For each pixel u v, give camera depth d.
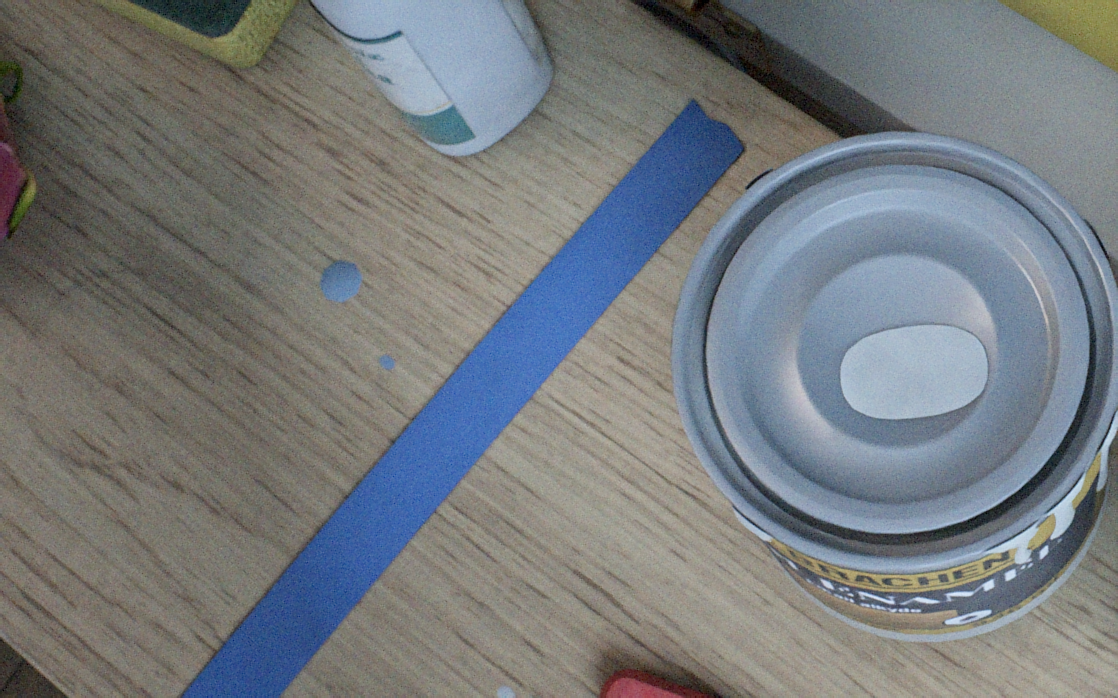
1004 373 0.460
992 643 0.556
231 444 0.576
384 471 0.573
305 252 0.595
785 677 0.554
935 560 0.439
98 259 0.595
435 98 0.559
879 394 0.458
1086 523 0.524
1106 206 0.600
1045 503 0.443
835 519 0.442
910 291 0.466
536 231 0.596
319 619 0.559
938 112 0.610
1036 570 0.507
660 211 0.597
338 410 0.579
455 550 0.566
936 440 0.454
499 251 0.595
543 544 0.566
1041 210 0.471
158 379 0.583
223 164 0.605
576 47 0.616
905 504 0.444
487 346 0.584
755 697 0.552
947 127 0.609
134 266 0.594
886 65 0.616
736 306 0.458
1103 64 0.615
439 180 0.602
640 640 0.557
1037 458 0.446
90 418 0.579
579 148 0.605
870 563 0.439
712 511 0.569
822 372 0.460
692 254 0.594
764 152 0.604
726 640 0.557
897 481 0.452
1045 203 0.470
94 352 0.586
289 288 0.592
